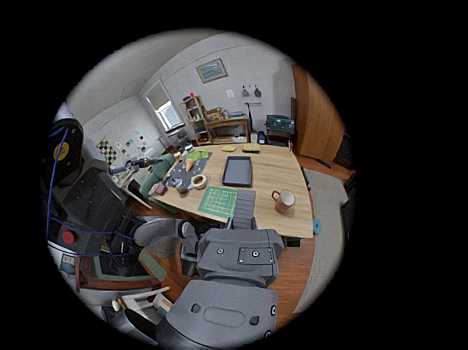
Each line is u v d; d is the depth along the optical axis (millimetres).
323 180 544
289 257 473
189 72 912
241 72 630
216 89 1197
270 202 359
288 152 456
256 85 751
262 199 388
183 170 805
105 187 161
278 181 393
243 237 89
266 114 1190
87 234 94
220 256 75
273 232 77
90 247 90
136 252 252
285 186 356
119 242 199
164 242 1223
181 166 863
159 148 3141
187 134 2494
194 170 739
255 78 621
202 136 2596
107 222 160
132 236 260
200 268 66
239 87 964
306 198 252
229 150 708
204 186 591
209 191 552
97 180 135
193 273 601
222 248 85
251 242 78
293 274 316
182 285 733
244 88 937
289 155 439
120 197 224
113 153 1718
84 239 80
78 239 64
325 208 394
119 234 208
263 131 1431
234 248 80
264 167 488
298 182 319
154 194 774
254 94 952
